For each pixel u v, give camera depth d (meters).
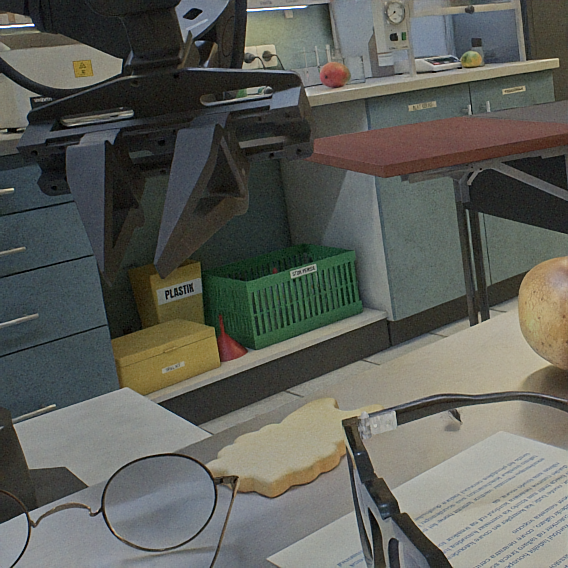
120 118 0.512
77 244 2.404
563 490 0.375
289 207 3.510
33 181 2.322
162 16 0.500
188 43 0.517
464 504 0.373
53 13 0.582
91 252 2.431
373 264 3.212
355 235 3.253
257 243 3.443
